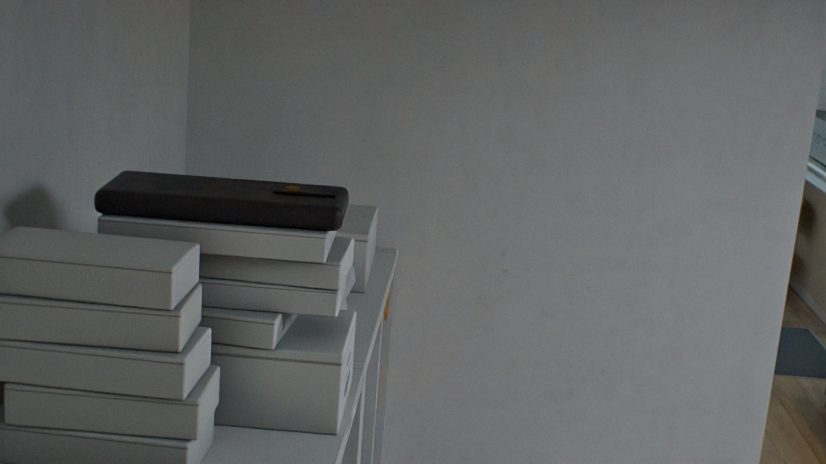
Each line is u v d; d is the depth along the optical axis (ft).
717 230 4.713
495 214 4.747
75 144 3.406
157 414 2.609
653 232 4.730
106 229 2.844
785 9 4.487
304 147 4.722
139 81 4.004
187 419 2.609
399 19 4.576
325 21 4.593
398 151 4.705
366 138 4.699
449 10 4.557
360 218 4.321
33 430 2.635
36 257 2.550
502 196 4.727
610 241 4.749
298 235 2.839
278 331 2.914
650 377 4.883
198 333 2.730
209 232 2.841
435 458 5.026
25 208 3.059
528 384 4.920
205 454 2.783
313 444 2.894
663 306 4.804
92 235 2.740
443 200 4.744
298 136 4.712
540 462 5.004
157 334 2.577
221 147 4.740
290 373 2.915
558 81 4.601
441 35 4.582
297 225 2.854
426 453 5.022
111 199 2.836
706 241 4.727
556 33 4.556
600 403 4.923
